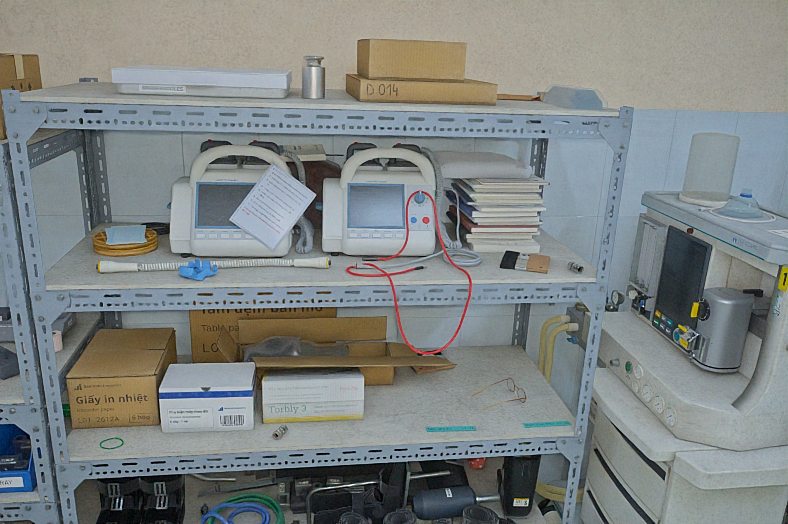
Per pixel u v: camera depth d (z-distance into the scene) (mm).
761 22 2315
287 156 1911
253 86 1611
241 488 2330
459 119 1604
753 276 1905
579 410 1922
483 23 2179
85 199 2121
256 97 1625
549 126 1642
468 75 2225
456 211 2144
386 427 1932
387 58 1630
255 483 2348
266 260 1777
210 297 1654
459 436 1902
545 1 2186
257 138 2189
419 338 2508
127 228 1928
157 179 2183
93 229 2065
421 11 2139
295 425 1924
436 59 1646
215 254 1809
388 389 2149
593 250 2499
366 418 1975
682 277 1993
